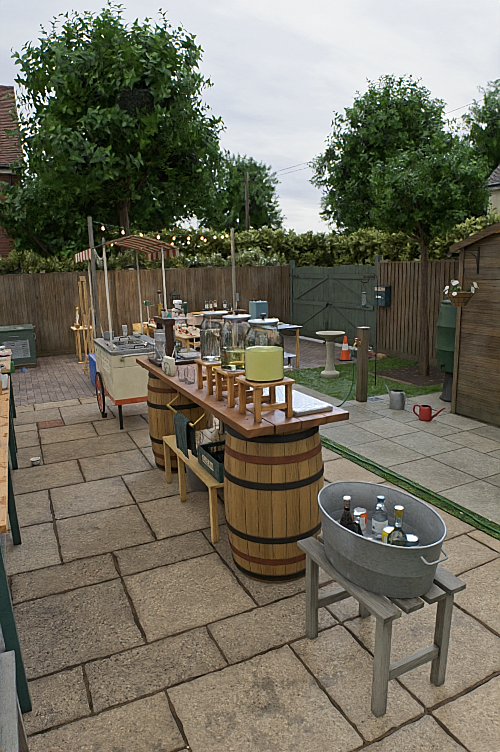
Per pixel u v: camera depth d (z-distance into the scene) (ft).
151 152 38.568
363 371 20.566
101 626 7.914
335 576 6.446
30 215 39.852
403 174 21.683
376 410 19.600
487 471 13.445
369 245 61.877
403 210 22.913
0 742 4.364
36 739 5.851
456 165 22.783
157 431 13.821
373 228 62.542
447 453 14.862
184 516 11.556
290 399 8.275
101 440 17.020
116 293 36.490
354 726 5.984
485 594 8.378
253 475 8.452
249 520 8.648
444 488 12.527
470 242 16.812
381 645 5.828
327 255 68.472
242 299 40.957
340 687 6.589
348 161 69.239
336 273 35.213
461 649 7.158
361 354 20.400
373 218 24.410
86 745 5.780
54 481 13.681
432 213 22.811
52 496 12.743
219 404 9.276
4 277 33.034
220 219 149.535
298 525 8.628
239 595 8.646
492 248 16.366
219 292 39.978
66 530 11.006
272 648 7.366
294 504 8.506
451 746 5.618
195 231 61.217
